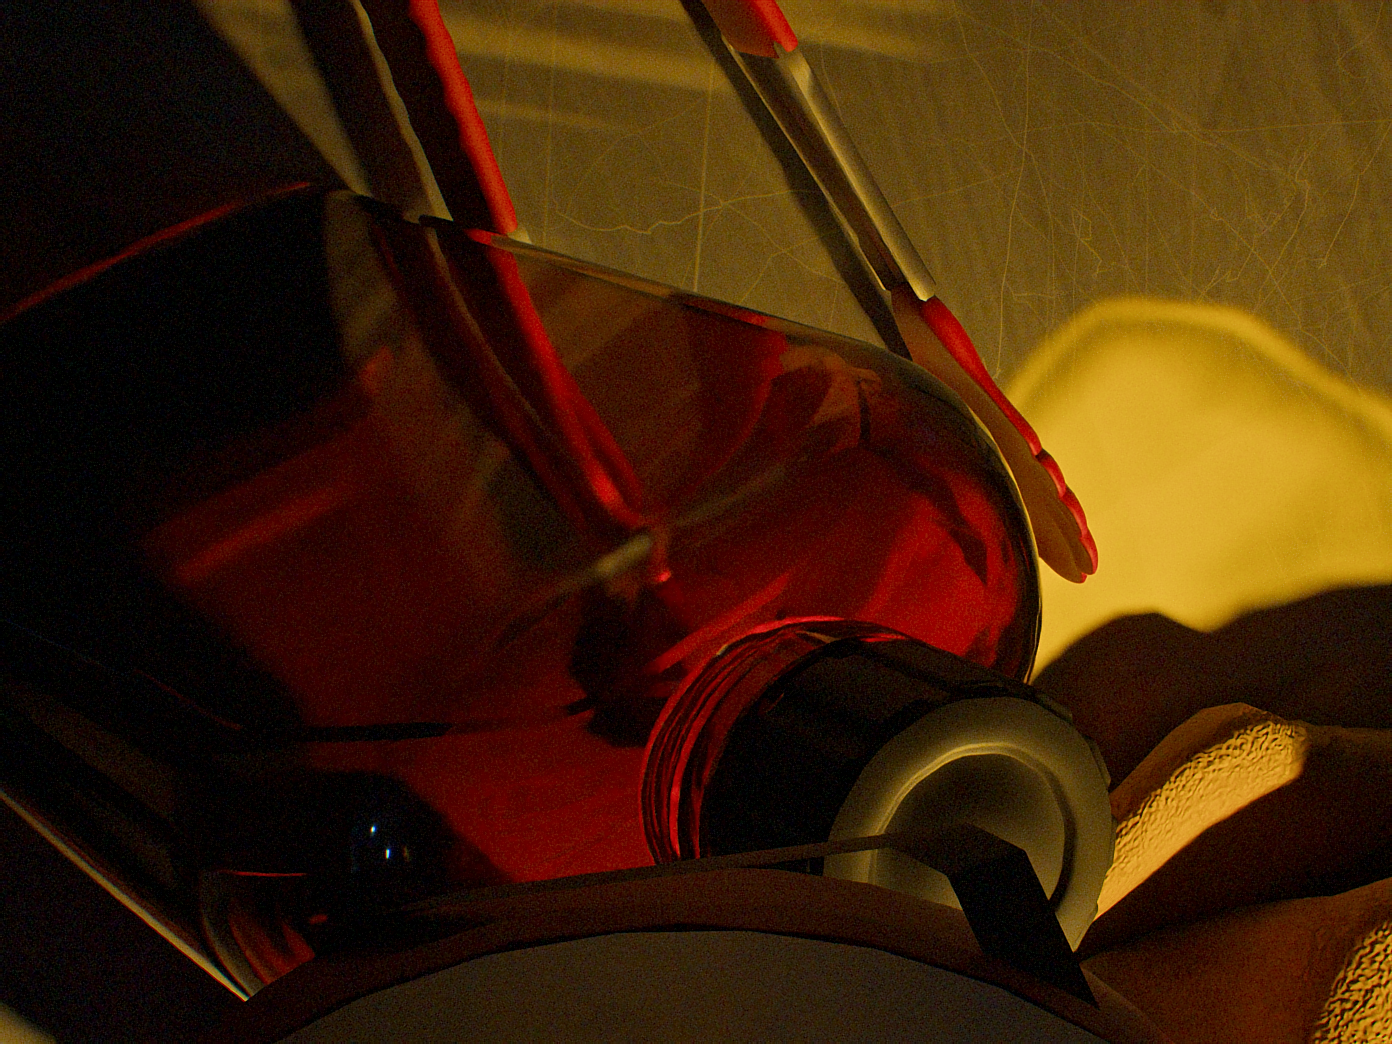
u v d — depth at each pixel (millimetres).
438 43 465
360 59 485
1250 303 578
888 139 534
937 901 302
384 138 490
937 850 185
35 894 486
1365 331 592
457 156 475
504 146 500
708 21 513
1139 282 565
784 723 307
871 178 510
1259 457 585
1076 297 559
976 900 183
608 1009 165
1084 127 553
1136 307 565
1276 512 589
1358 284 589
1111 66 553
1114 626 576
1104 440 567
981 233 546
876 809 298
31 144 464
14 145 463
